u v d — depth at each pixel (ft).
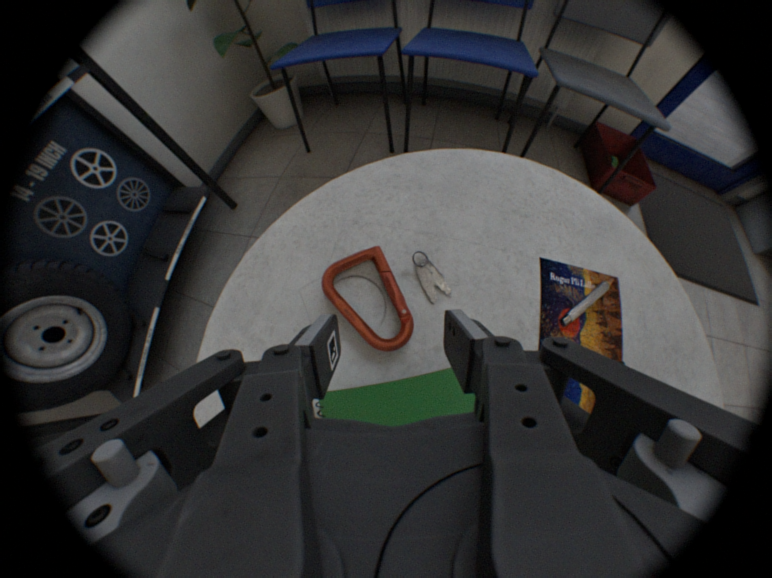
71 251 1.354
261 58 2.313
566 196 0.771
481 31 1.989
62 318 1.156
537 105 2.969
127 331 1.766
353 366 0.655
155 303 1.973
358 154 3.109
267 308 0.724
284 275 0.752
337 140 3.257
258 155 3.376
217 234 2.938
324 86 3.599
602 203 0.754
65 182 1.167
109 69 1.157
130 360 1.790
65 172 1.143
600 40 1.534
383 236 0.764
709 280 2.081
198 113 2.410
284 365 0.182
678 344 0.548
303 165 3.147
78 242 1.409
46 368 1.015
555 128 3.166
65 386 1.106
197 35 1.792
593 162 2.631
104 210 1.614
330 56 1.671
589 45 1.641
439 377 0.593
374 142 3.168
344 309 0.664
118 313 1.640
